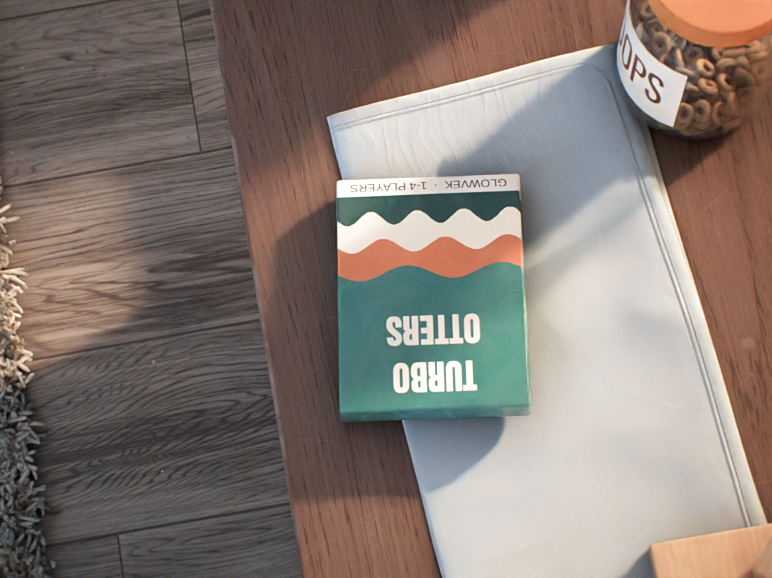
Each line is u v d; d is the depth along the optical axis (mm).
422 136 1263
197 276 2098
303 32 1293
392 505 1194
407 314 1205
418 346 1197
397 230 1225
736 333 1220
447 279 1212
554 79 1272
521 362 1191
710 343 1214
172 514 2019
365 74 1283
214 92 2163
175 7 2196
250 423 2046
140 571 2002
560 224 1243
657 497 1187
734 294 1227
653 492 1188
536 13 1292
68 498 2028
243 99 1280
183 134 2149
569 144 1259
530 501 1189
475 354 1194
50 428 2052
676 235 1238
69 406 2059
